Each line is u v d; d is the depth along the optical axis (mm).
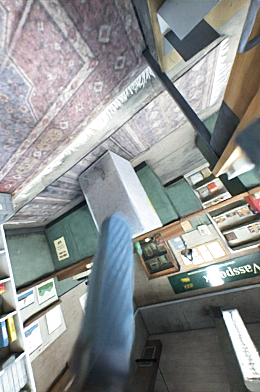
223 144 492
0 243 1630
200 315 3360
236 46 958
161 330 3734
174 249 3697
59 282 2543
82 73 751
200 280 3383
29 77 682
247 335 2138
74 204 2405
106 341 53
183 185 3287
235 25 835
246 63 250
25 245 2372
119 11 602
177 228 1664
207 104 1384
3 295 1543
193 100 1258
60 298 2423
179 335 3419
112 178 1372
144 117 1213
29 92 736
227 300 3147
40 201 1838
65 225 2526
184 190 3272
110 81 842
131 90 945
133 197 1296
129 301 66
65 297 2502
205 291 3341
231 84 308
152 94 1041
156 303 3828
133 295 4131
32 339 1852
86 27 607
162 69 692
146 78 912
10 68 629
